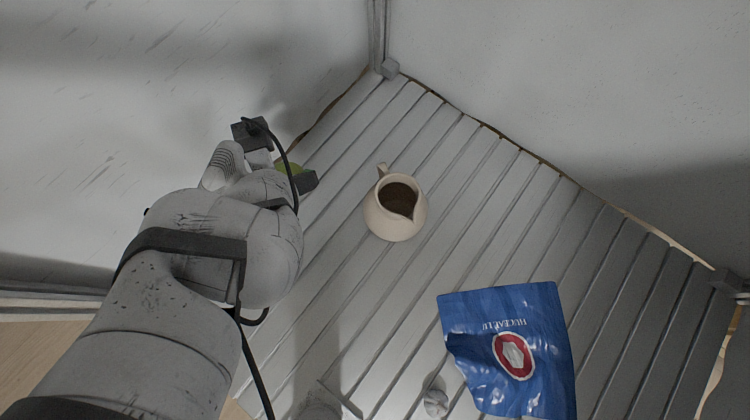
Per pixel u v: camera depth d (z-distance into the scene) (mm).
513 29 600
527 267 739
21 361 1303
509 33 611
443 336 691
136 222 570
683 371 671
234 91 570
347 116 867
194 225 192
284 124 762
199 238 180
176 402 119
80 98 377
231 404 1261
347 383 661
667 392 658
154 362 122
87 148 423
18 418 99
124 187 508
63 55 337
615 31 498
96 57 362
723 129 503
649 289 736
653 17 454
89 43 349
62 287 496
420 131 866
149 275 152
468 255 747
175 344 131
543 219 776
